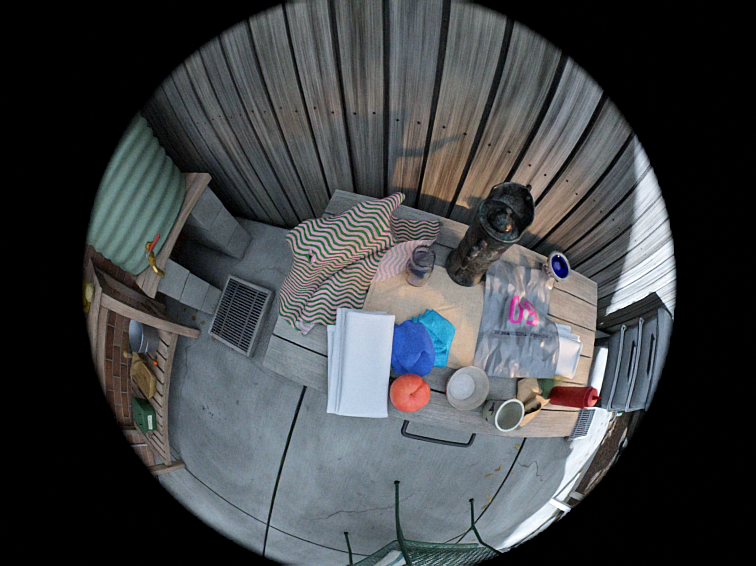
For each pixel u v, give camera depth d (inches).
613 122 6.93
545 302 22.34
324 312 22.30
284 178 34.18
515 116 14.06
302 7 6.50
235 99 18.50
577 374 19.96
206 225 34.33
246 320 42.92
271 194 40.11
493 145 18.22
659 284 16.21
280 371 21.08
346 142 24.33
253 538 24.40
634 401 14.44
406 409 17.77
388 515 31.91
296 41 11.08
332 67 14.50
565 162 15.81
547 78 8.44
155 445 24.74
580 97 7.75
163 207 22.90
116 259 17.67
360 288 23.09
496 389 20.28
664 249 11.12
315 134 23.86
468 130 17.86
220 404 39.07
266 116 21.63
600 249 22.61
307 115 21.56
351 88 16.85
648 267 16.63
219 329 43.79
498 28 6.08
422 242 22.39
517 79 10.39
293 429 38.45
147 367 29.65
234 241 43.97
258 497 31.92
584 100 7.69
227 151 29.84
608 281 26.57
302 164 29.96
